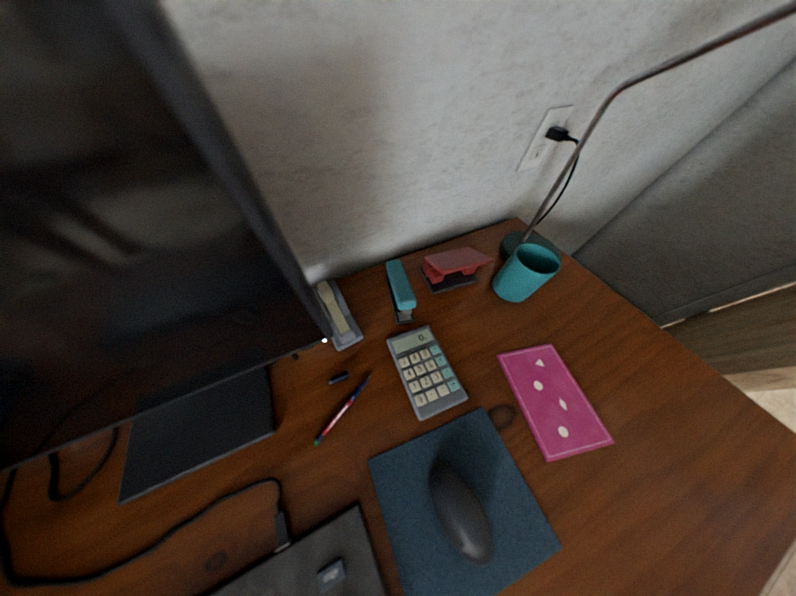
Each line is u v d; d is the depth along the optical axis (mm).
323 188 305
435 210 447
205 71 174
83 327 119
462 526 219
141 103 66
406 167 335
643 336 374
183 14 148
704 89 503
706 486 255
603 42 300
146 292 120
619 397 318
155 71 63
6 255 80
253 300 165
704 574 215
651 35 322
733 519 238
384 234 440
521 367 345
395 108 260
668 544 229
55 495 259
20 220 74
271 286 161
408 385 327
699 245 857
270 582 212
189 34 156
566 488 260
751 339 496
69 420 183
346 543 228
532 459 278
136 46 58
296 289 177
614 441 286
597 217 958
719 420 296
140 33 57
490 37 239
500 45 250
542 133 389
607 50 312
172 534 240
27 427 166
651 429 293
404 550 231
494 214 557
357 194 338
